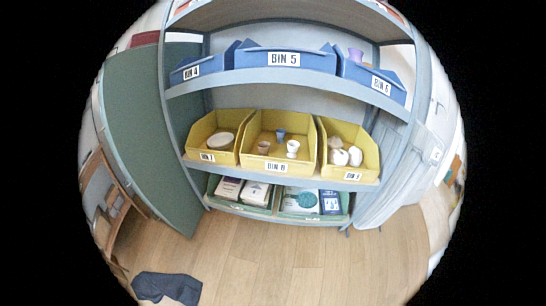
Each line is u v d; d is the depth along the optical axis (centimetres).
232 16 25.0
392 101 20.3
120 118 14.8
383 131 46.8
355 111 57.1
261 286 42.6
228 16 24.1
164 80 29.2
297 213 67.2
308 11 20.5
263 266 53.4
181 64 30.1
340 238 64.2
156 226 57.8
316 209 68.4
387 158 42.9
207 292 32.9
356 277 38.0
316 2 12.5
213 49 46.1
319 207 71.8
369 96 22.7
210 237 64.4
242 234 69.4
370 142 46.3
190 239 59.7
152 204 34.1
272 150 56.7
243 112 66.5
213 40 41.8
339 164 44.8
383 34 12.7
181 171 56.2
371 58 33.6
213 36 39.8
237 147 47.9
